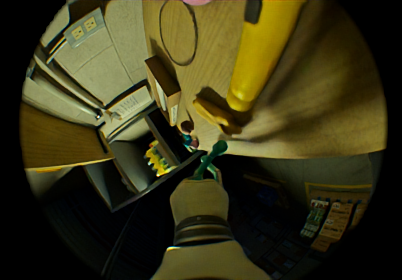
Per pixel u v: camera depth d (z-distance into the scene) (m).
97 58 0.189
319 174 0.641
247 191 3.244
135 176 0.806
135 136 1.269
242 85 0.075
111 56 0.235
